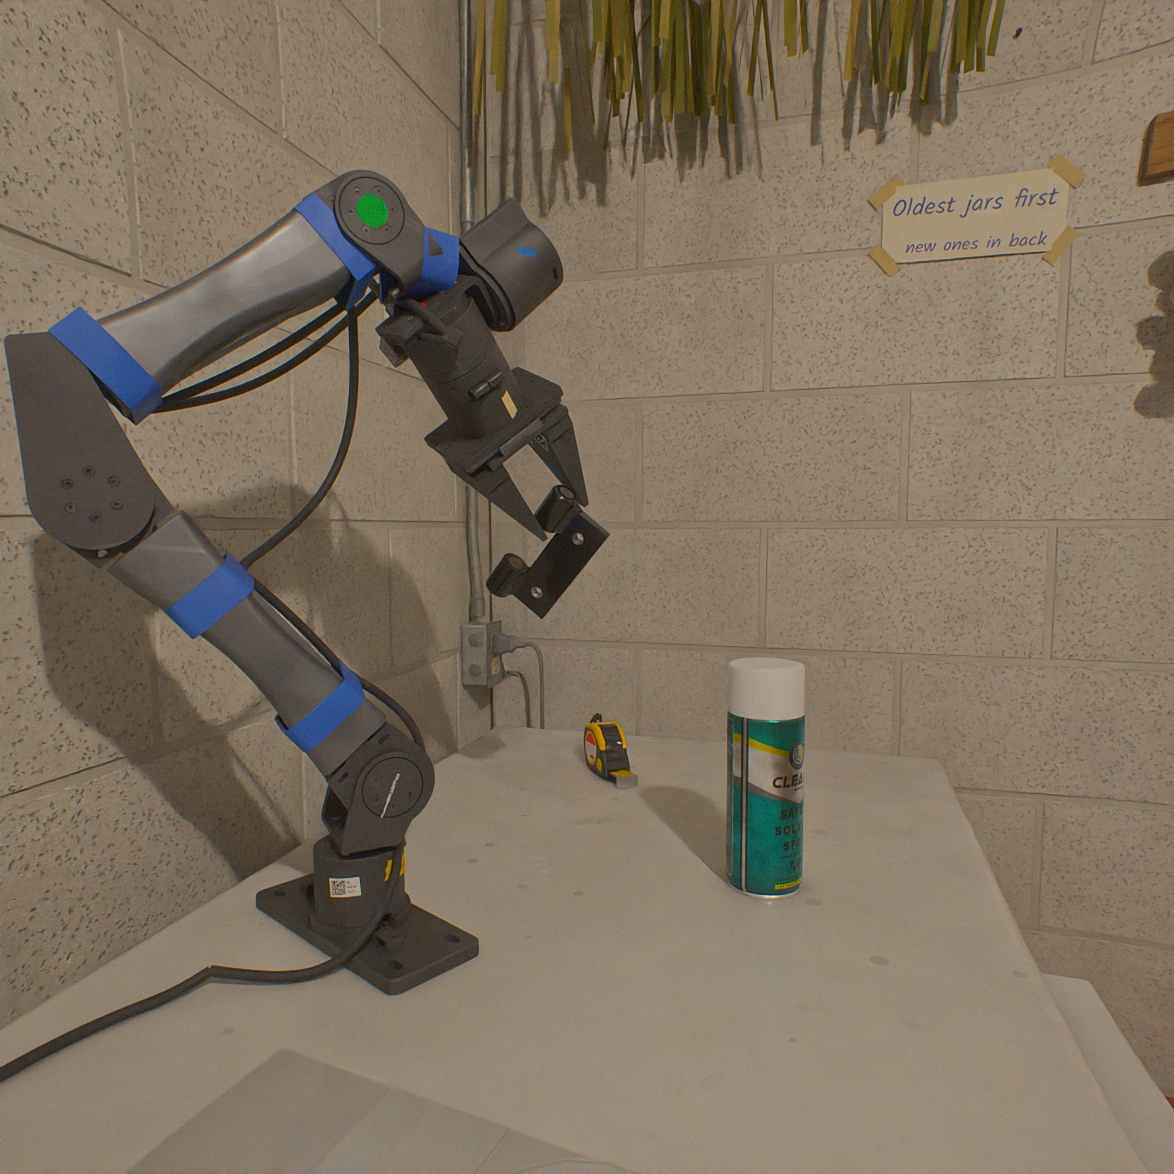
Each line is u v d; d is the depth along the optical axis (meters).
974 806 1.250
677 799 0.895
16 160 0.602
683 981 0.539
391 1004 0.513
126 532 0.489
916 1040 0.477
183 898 0.765
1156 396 1.142
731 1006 0.511
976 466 1.212
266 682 0.537
